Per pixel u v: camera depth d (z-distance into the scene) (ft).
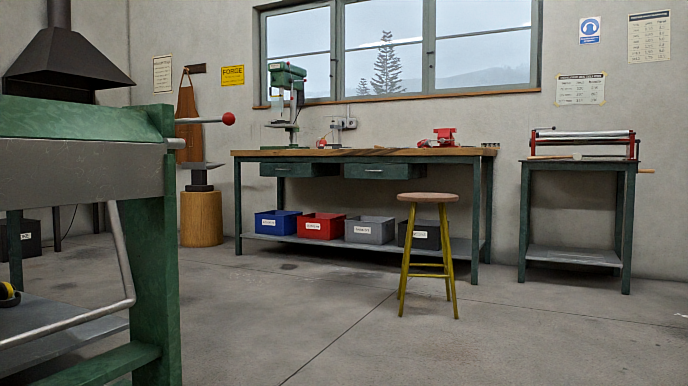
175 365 4.402
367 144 12.423
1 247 10.933
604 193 9.873
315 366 5.542
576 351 5.934
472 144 11.124
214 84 14.800
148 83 16.229
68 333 5.072
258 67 14.329
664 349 5.955
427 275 7.260
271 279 9.577
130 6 16.422
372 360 5.709
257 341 6.304
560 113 10.176
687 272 9.252
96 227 15.306
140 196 3.839
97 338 5.026
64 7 13.438
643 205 9.546
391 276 9.829
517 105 10.586
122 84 14.552
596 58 9.772
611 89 9.681
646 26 9.298
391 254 12.104
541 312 7.476
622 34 9.516
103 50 15.655
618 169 8.352
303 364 5.596
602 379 5.161
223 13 14.442
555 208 10.352
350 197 12.769
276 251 12.490
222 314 7.401
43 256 11.723
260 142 14.090
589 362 5.604
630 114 9.549
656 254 9.490
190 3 15.064
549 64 10.212
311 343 6.241
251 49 14.021
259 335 6.521
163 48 15.773
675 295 8.337
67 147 3.240
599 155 9.246
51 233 14.218
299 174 10.847
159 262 4.300
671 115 9.211
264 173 11.323
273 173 11.196
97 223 15.336
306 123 13.277
